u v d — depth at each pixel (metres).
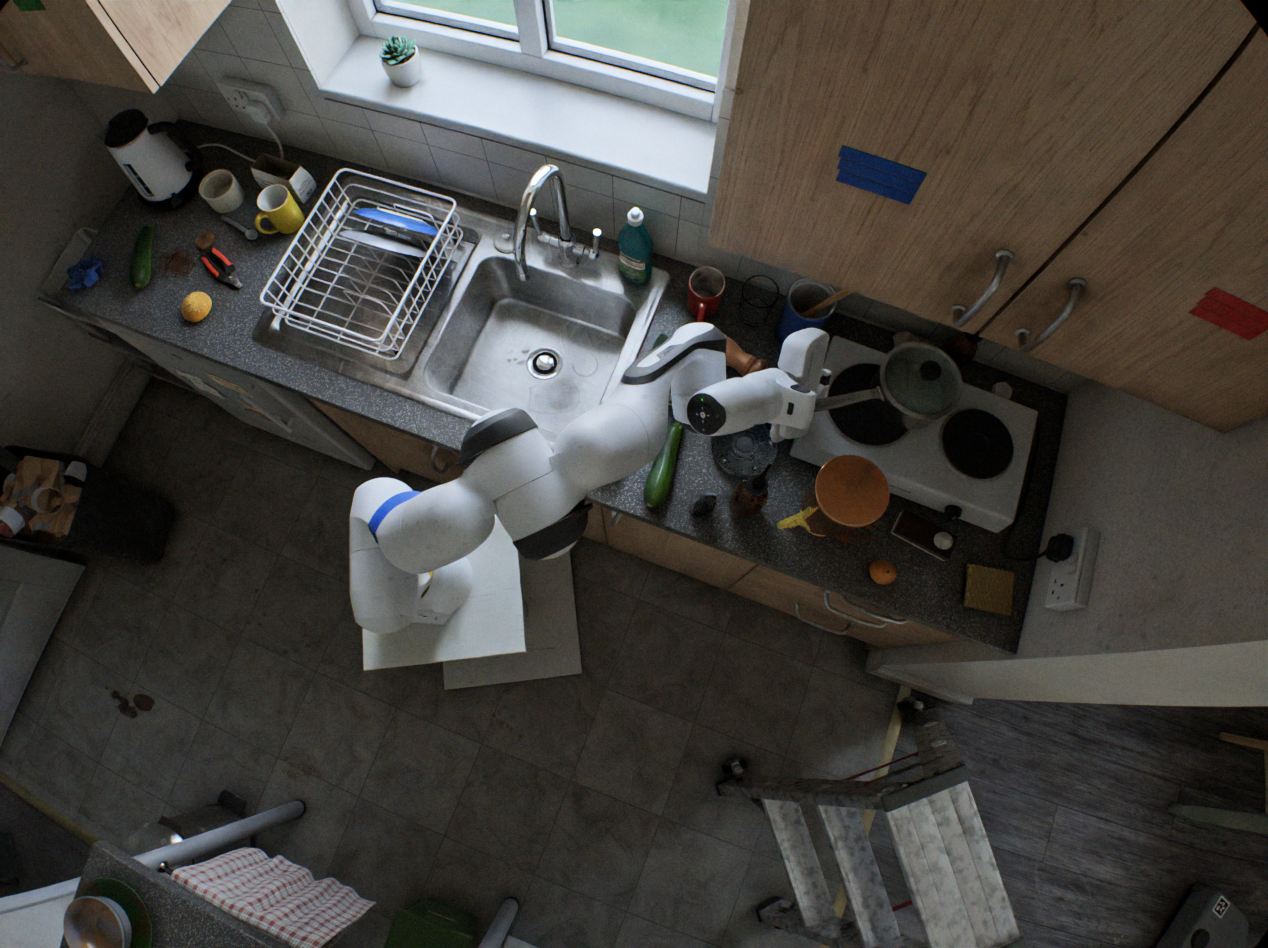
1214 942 1.734
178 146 1.659
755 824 2.034
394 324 1.503
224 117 1.624
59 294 1.539
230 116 1.611
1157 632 0.913
